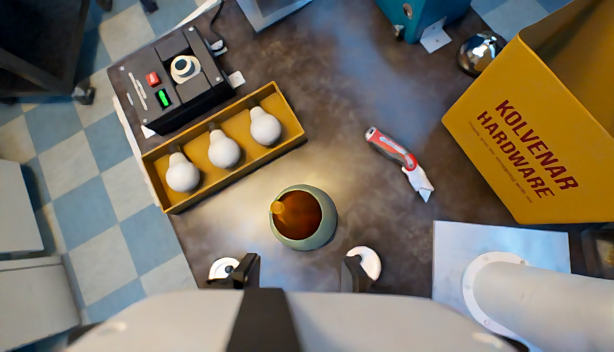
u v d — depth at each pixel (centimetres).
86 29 181.3
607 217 32.9
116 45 175.8
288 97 60.4
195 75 57.1
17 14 164.7
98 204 155.0
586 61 39.9
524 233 48.7
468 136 49.7
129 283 143.9
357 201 54.2
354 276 13.1
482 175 52.1
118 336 6.1
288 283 52.6
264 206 56.1
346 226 53.5
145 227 149.1
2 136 172.0
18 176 150.5
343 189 55.0
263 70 62.4
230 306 7.6
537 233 48.5
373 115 57.3
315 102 59.4
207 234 56.4
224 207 57.1
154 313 7.2
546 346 31.3
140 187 154.1
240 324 5.7
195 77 56.9
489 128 43.6
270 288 9.5
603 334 23.5
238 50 64.3
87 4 164.0
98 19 181.8
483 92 40.6
